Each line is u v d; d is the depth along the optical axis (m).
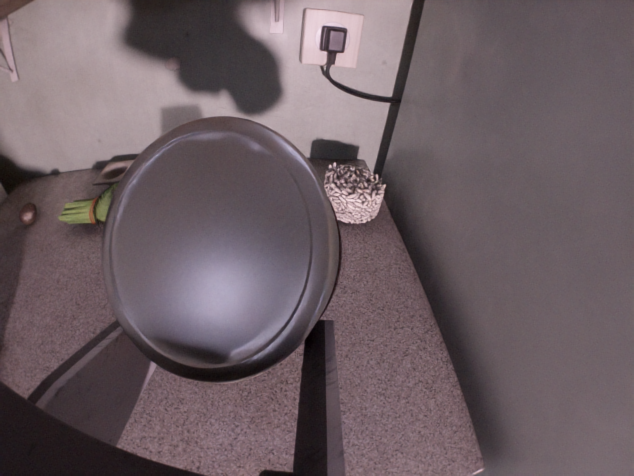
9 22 0.165
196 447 0.166
